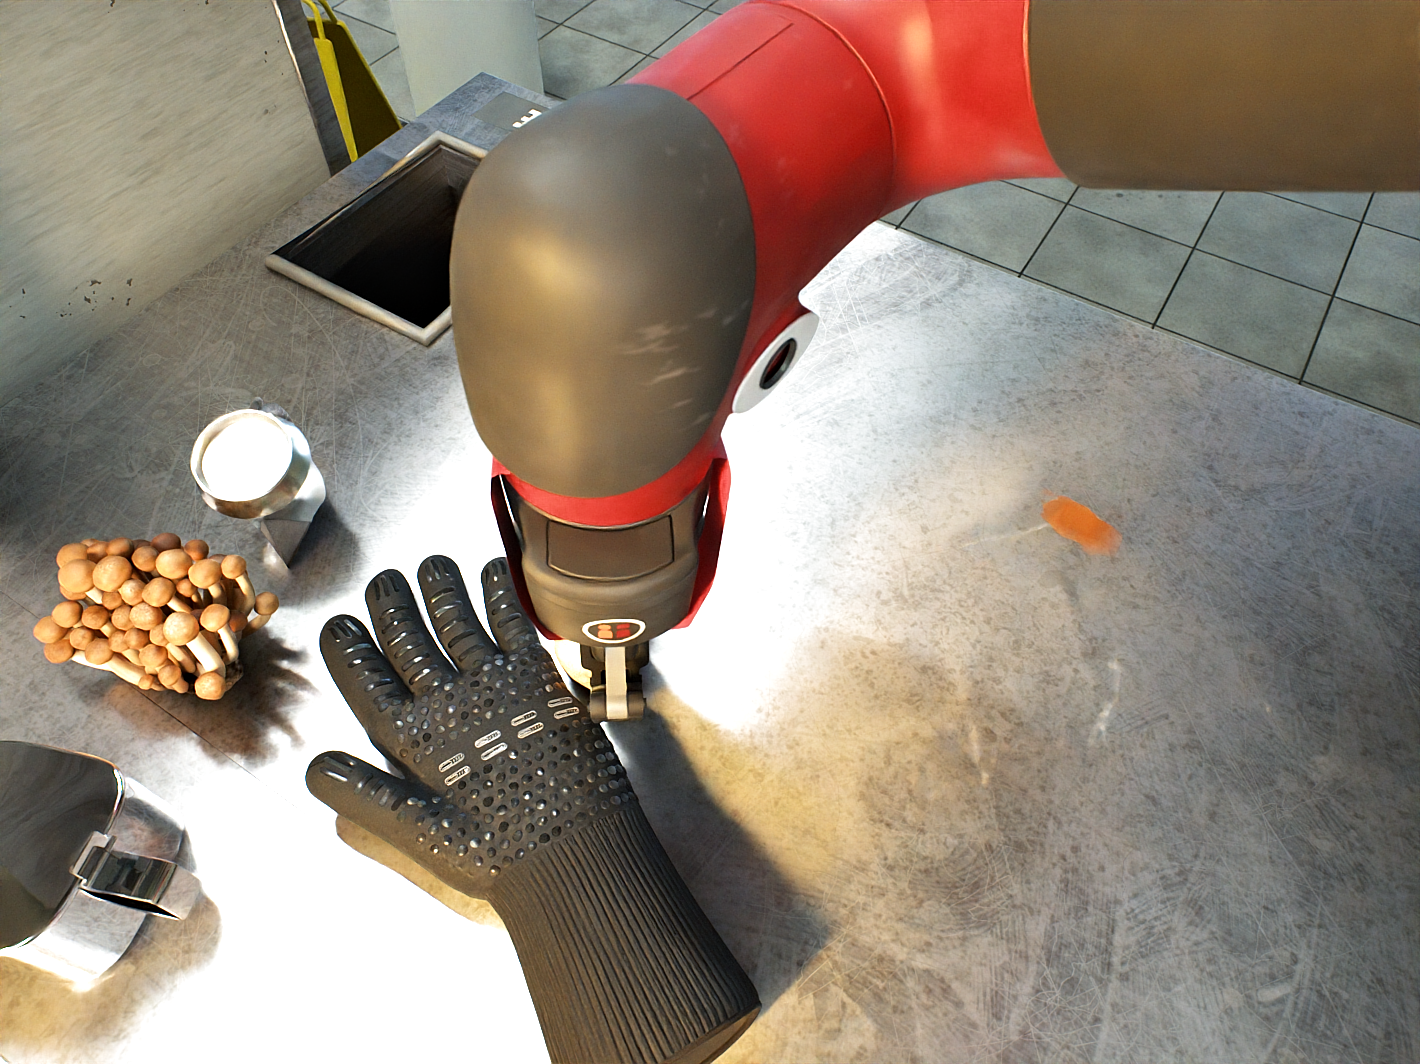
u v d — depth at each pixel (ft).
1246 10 0.730
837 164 0.953
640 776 1.757
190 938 1.590
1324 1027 1.530
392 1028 1.515
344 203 2.718
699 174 0.835
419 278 3.073
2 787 1.502
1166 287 6.979
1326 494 2.146
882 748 1.792
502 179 0.817
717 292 0.847
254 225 2.754
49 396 2.284
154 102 2.348
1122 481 2.163
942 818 1.716
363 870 1.655
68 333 2.424
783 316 1.024
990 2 0.904
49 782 1.508
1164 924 1.615
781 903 1.630
